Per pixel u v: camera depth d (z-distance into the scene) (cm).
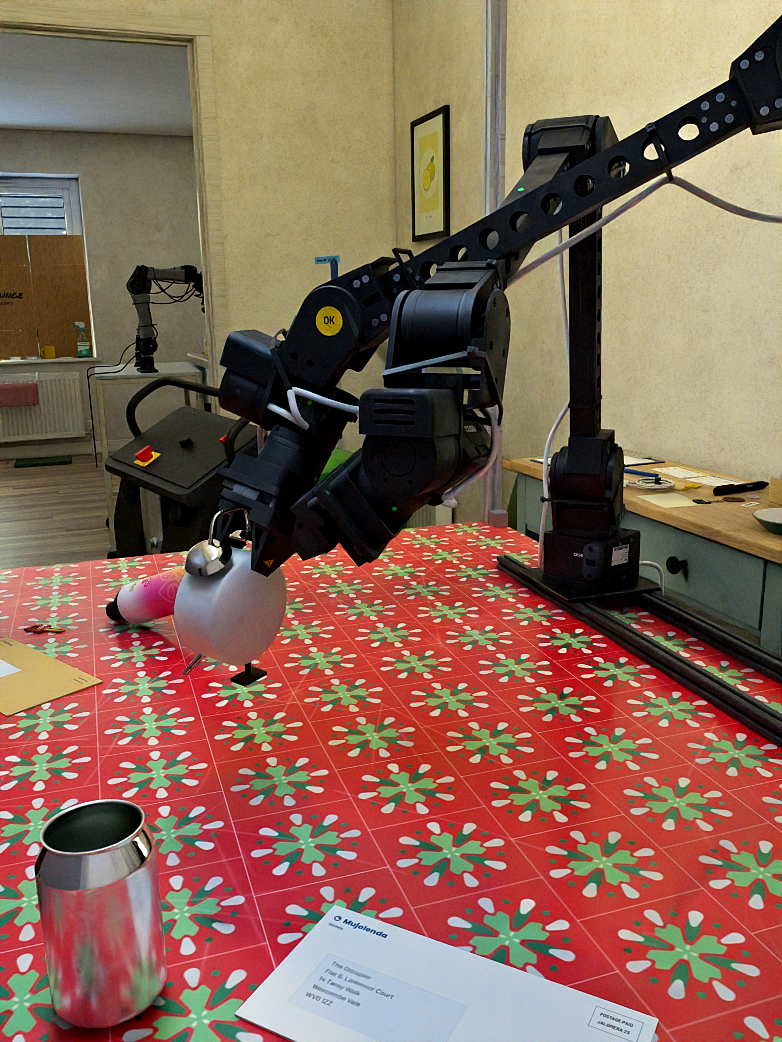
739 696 87.8
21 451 701.3
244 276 327.1
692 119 67.2
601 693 93.2
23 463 666.1
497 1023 50.9
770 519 140.2
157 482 239.8
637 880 63.4
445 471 62.7
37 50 453.7
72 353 708.8
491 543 150.6
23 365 689.9
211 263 321.1
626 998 52.8
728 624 188.8
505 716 88.5
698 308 187.7
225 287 324.3
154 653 106.1
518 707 90.4
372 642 108.2
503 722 87.2
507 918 59.7
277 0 310.7
